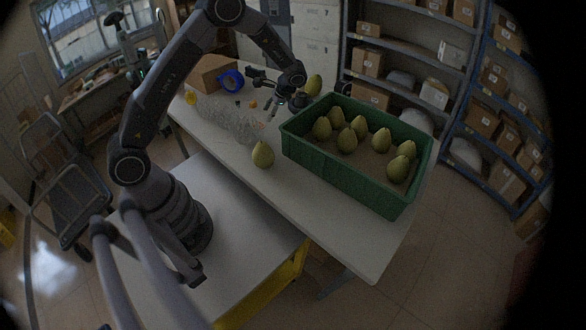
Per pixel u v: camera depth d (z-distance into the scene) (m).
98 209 1.221
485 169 1.233
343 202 0.519
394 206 0.417
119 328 0.083
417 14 1.216
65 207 1.248
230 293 0.488
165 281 0.110
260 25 0.367
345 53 1.724
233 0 0.293
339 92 0.746
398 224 0.448
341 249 0.433
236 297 0.480
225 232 0.621
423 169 0.429
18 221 1.467
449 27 1.038
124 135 0.328
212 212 0.675
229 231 0.622
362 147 0.640
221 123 0.747
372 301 0.926
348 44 1.817
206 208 0.688
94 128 2.114
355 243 0.437
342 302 0.962
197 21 0.294
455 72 0.997
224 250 0.579
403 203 0.391
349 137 0.577
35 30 1.099
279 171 0.616
